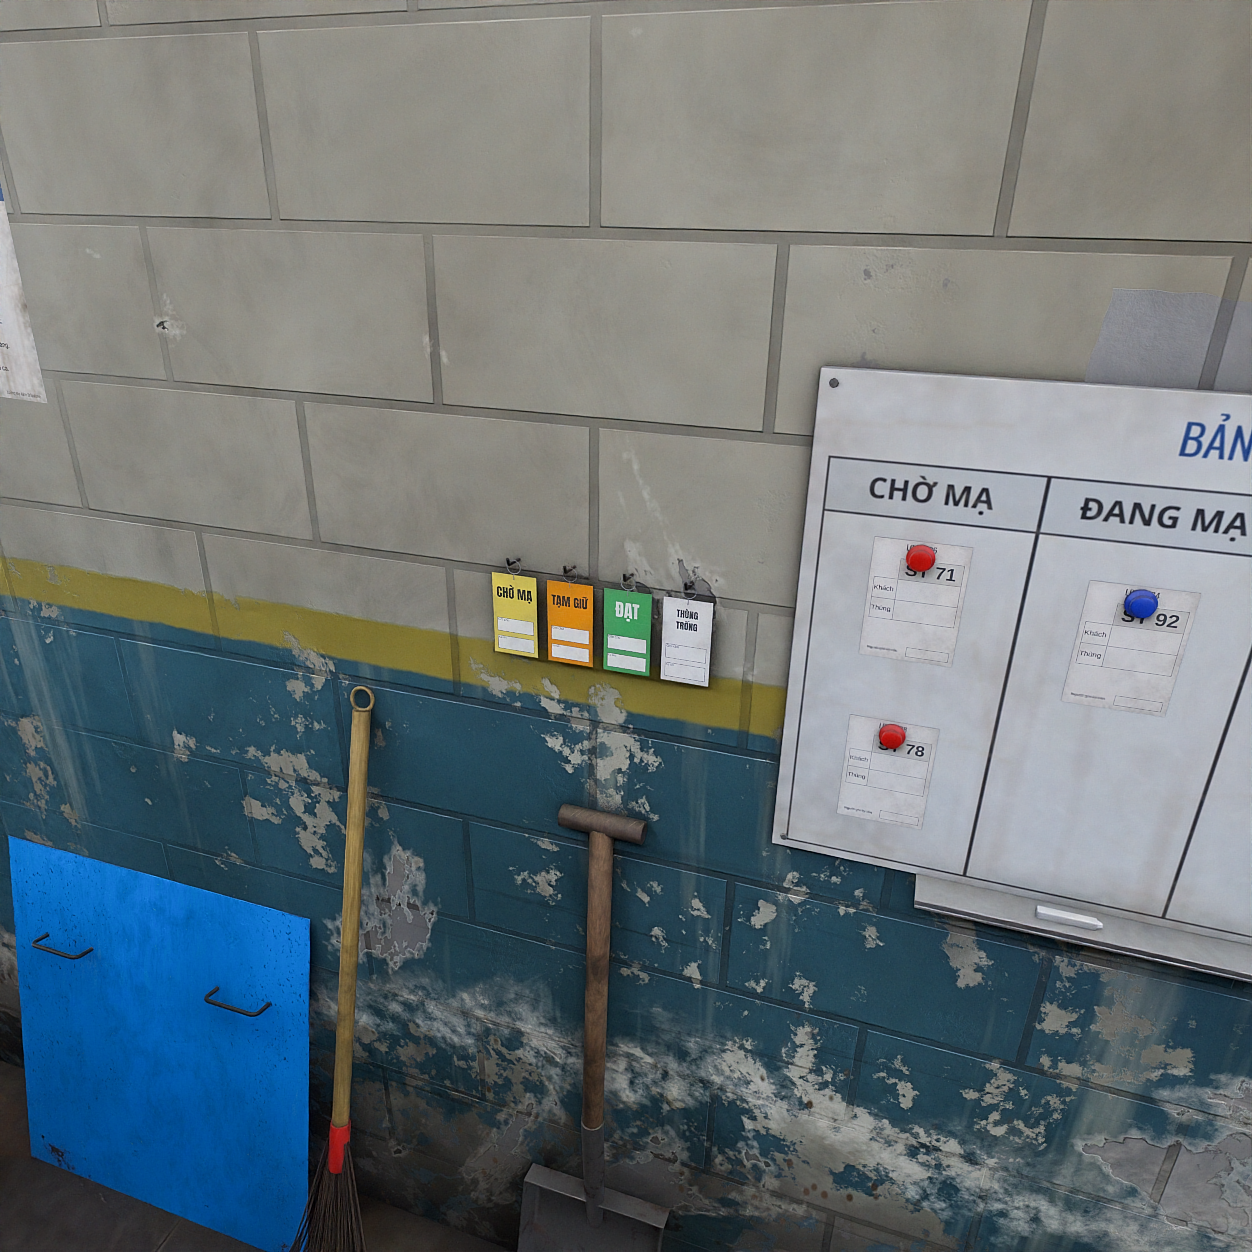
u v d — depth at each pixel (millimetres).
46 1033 1824
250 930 1604
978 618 983
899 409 926
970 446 918
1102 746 994
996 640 986
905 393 918
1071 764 1013
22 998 1826
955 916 1068
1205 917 1032
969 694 1019
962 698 1023
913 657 1022
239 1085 1684
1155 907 1046
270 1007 1624
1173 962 1002
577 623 1140
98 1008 1763
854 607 1022
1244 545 874
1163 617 922
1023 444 902
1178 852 1012
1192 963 996
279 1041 1633
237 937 1617
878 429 940
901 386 917
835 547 1003
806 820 1151
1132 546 906
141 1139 1795
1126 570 916
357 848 1344
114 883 1686
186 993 1682
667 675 1128
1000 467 917
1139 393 853
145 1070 1755
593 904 1284
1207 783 973
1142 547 903
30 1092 1873
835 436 957
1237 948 1024
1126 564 914
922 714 1046
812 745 1107
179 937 1661
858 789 1109
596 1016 1354
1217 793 974
